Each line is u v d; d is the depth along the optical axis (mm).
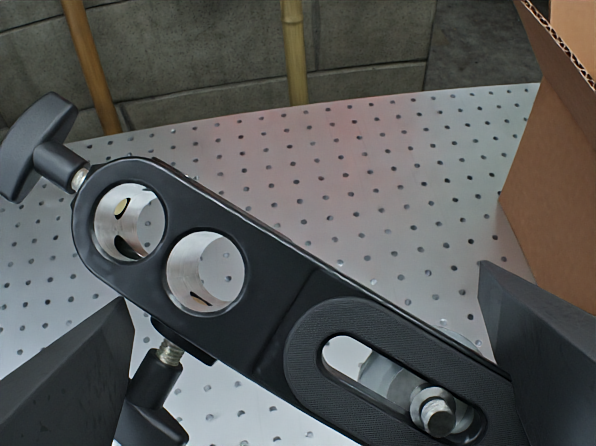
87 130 977
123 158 107
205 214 105
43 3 740
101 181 107
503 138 556
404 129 569
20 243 505
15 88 858
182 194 106
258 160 552
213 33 855
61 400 86
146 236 502
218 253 487
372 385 110
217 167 549
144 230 506
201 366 422
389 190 520
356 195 518
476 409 99
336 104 597
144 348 433
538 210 427
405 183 524
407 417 101
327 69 960
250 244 104
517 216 469
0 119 910
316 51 925
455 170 532
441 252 475
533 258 449
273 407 404
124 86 910
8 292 470
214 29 849
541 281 439
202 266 479
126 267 106
